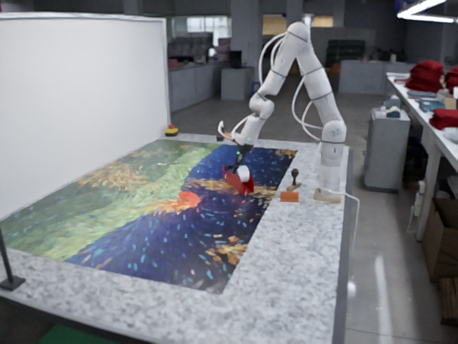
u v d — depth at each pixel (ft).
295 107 28.642
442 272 7.896
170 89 25.540
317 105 5.192
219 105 29.522
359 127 22.258
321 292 3.466
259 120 5.212
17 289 3.454
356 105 29.508
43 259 3.961
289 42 4.853
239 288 3.521
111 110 6.997
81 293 3.440
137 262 3.922
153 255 4.048
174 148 7.959
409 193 12.823
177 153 7.615
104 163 6.969
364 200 12.274
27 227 4.627
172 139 8.675
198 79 30.082
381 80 35.081
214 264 3.886
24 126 5.096
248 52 34.112
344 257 4.036
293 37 4.823
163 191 5.728
